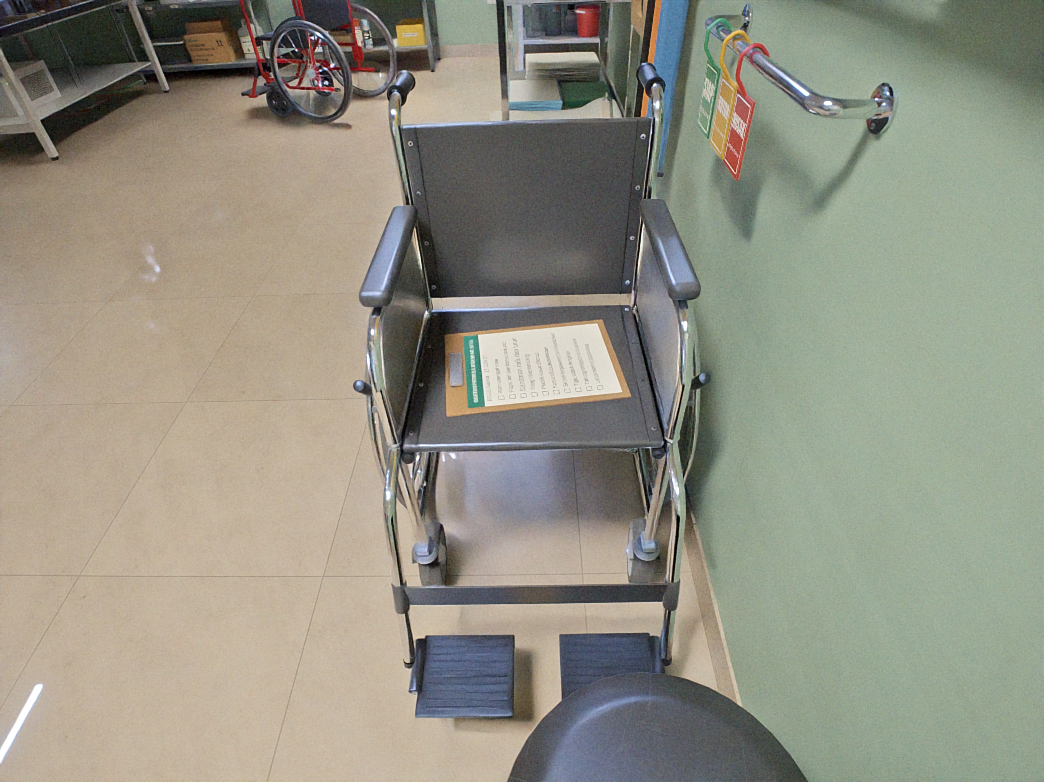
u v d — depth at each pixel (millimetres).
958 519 455
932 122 473
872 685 579
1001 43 396
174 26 4797
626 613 1202
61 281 2312
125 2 4366
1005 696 405
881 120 537
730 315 999
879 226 555
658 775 548
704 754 562
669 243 877
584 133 946
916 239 500
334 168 3114
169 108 4156
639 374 1014
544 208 1038
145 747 1029
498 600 933
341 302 2117
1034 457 381
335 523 1392
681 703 602
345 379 1791
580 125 937
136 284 2269
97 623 1211
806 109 555
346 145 3383
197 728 1053
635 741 573
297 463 1539
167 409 1713
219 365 1863
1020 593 393
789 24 733
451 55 4977
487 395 981
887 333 548
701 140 1141
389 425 868
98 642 1180
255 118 3865
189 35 4558
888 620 552
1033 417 382
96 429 1658
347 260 2349
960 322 449
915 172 498
